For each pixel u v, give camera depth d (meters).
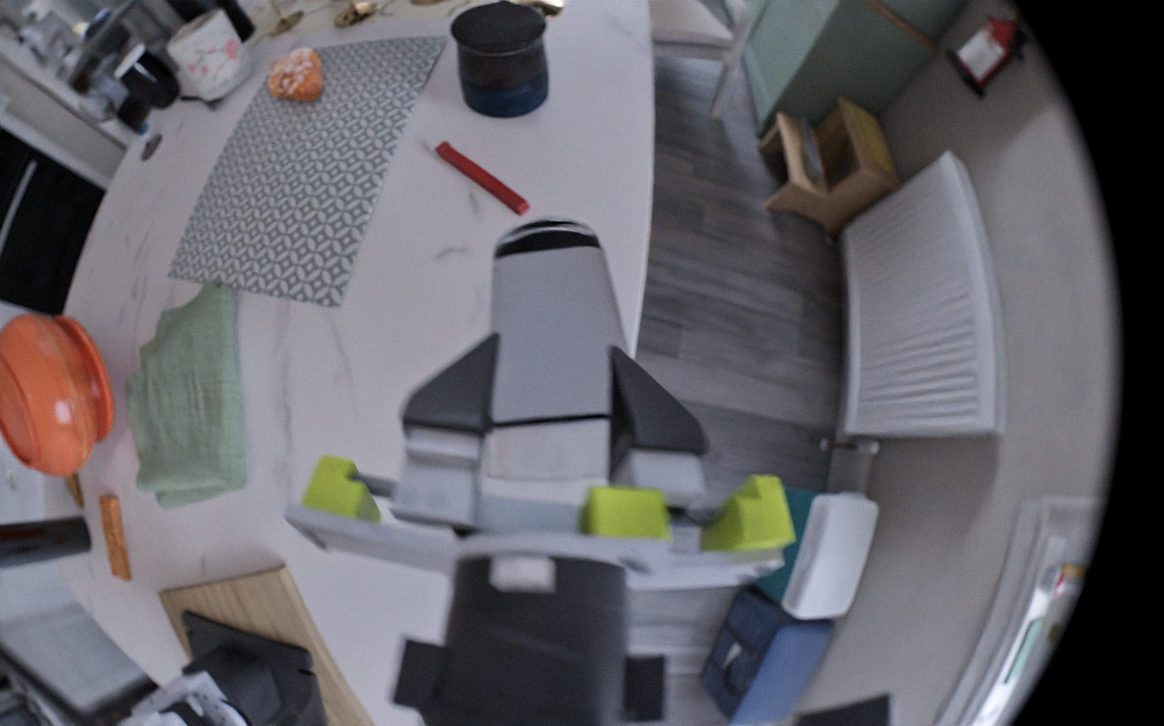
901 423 0.622
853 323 0.905
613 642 0.072
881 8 0.351
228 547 0.312
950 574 0.336
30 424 0.213
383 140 0.350
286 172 0.363
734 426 1.086
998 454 0.293
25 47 0.755
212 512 0.320
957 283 0.436
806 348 1.079
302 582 0.297
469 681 0.067
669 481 0.102
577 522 0.103
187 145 0.421
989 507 0.282
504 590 0.081
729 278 1.162
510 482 0.290
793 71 0.822
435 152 0.347
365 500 0.119
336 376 0.323
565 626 0.072
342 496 0.115
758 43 1.045
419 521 0.105
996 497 0.267
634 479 0.105
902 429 0.618
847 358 1.017
